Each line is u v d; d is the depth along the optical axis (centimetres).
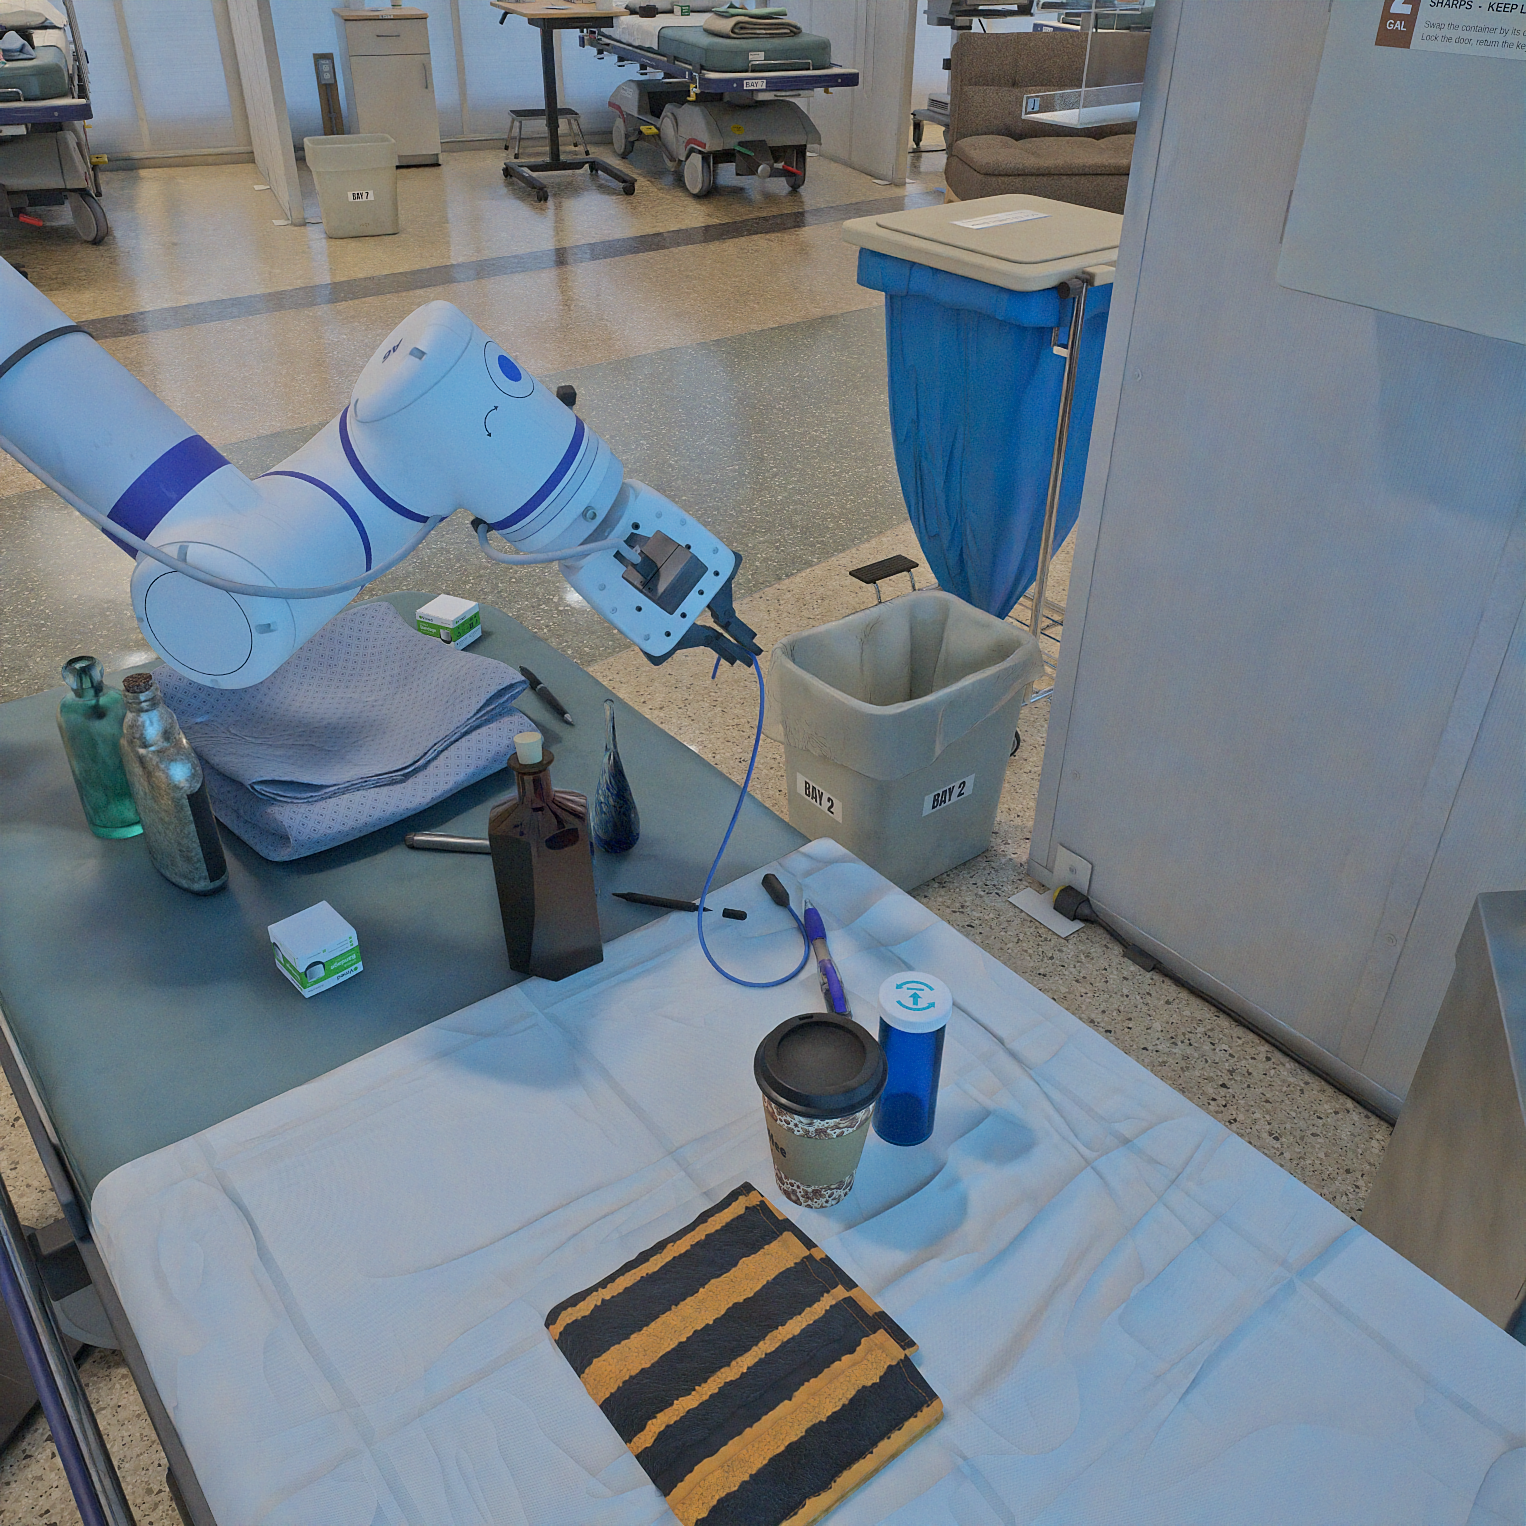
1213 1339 81.6
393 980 107.6
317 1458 74.7
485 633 156.8
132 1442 143.5
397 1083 98.1
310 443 94.6
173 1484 124.1
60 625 297.7
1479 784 158.2
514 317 507.3
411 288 540.9
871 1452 74.6
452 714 130.9
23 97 537.6
